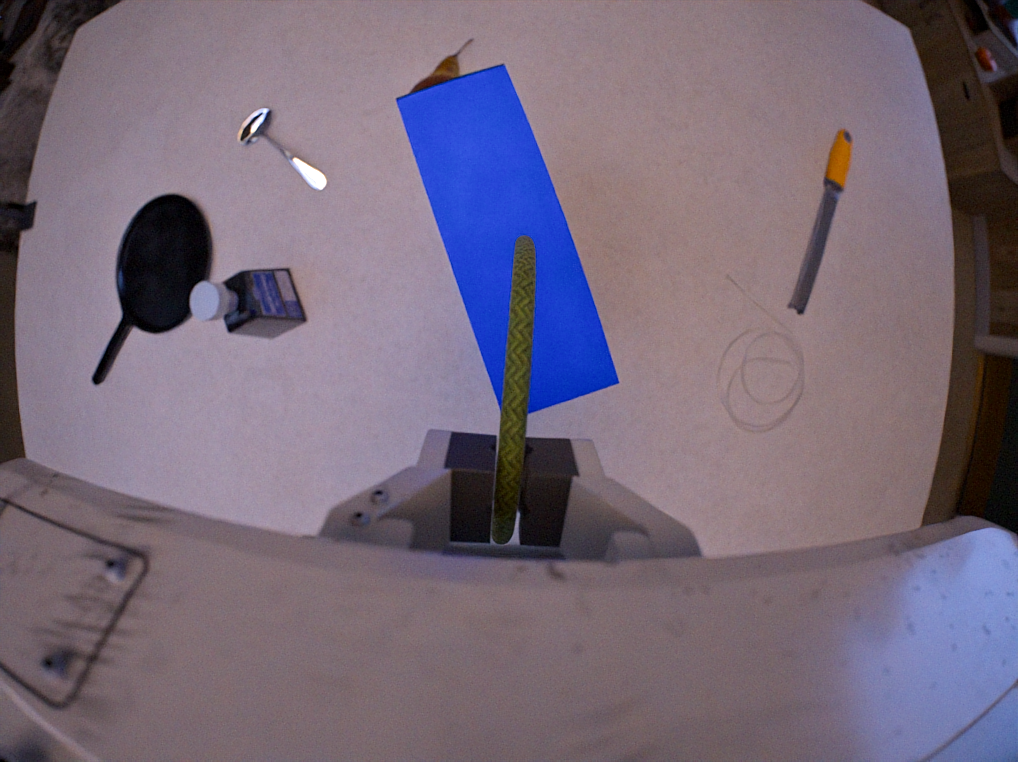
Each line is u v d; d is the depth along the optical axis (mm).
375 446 592
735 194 548
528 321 92
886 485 599
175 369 582
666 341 573
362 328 574
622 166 546
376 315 572
